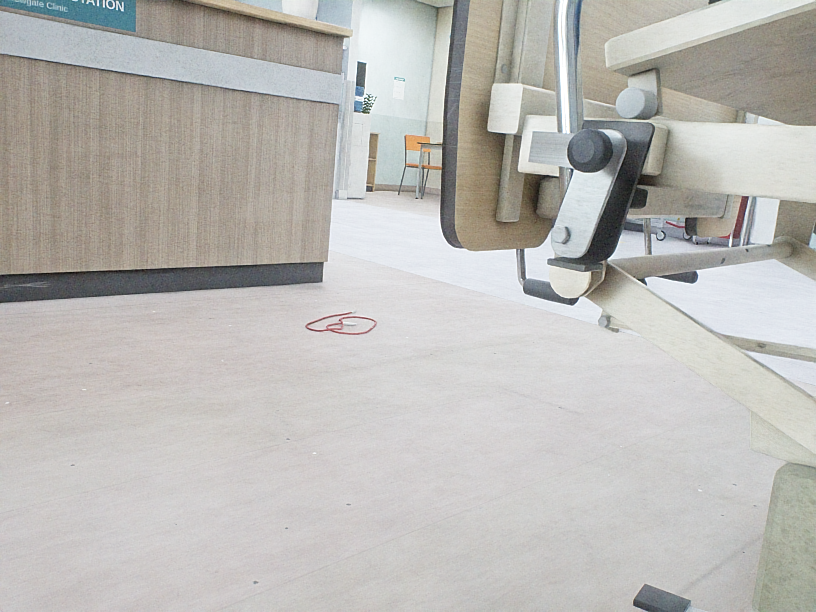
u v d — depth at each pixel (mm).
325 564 1070
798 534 698
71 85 2320
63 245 2408
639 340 2692
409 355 2197
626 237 6847
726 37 652
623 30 1018
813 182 605
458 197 825
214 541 1102
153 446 1406
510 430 1668
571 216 671
